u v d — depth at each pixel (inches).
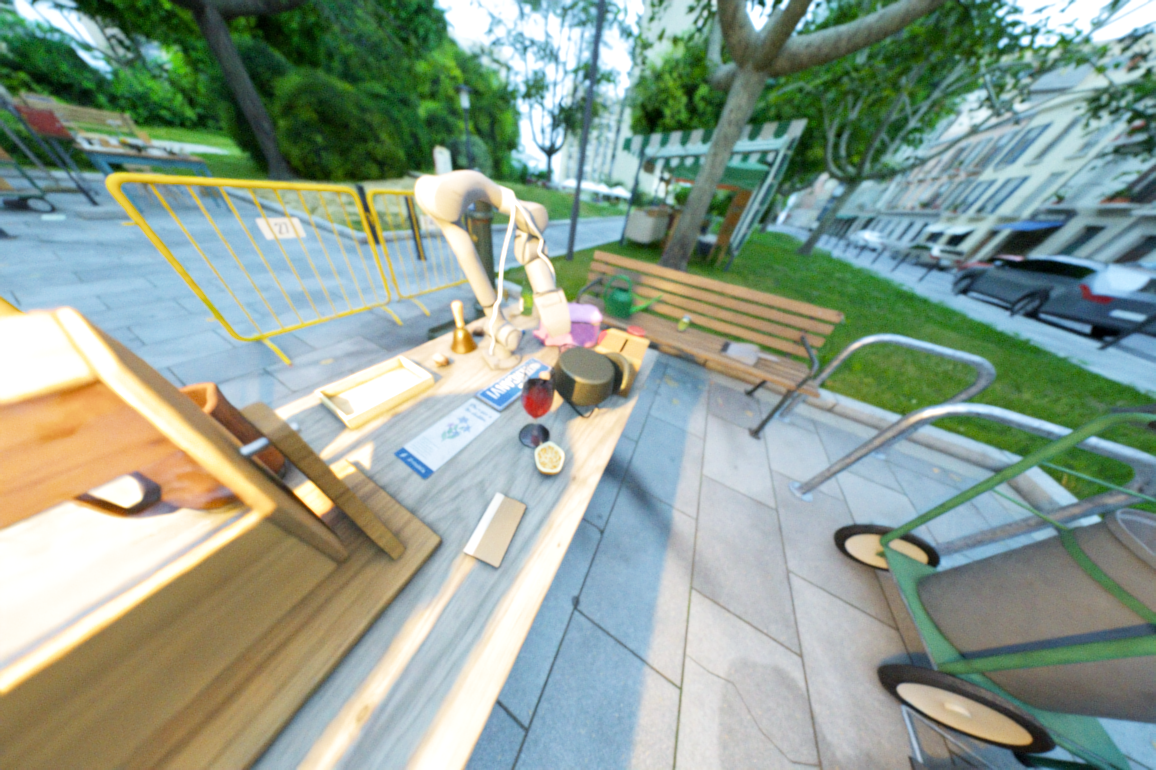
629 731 28.35
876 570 45.52
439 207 17.13
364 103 277.67
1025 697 27.89
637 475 54.42
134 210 45.25
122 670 5.09
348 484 16.83
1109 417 23.70
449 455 20.27
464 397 25.64
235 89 226.13
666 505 49.92
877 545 42.73
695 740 28.46
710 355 65.64
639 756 27.17
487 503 17.78
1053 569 26.08
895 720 31.63
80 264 93.59
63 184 177.94
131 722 5.54
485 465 20.05
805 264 328.86
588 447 22.77
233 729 9.44
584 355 23.73
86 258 97.82
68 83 564.32
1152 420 21.60
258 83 253.90
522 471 20.06
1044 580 26.33
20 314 20.88
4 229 108.40
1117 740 32.81
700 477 56.16
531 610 13.69
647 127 791.06
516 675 30.44
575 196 154.81
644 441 62.23
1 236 101.32
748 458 62.34
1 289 75.75
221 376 60.68
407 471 18.83
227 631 6.53
